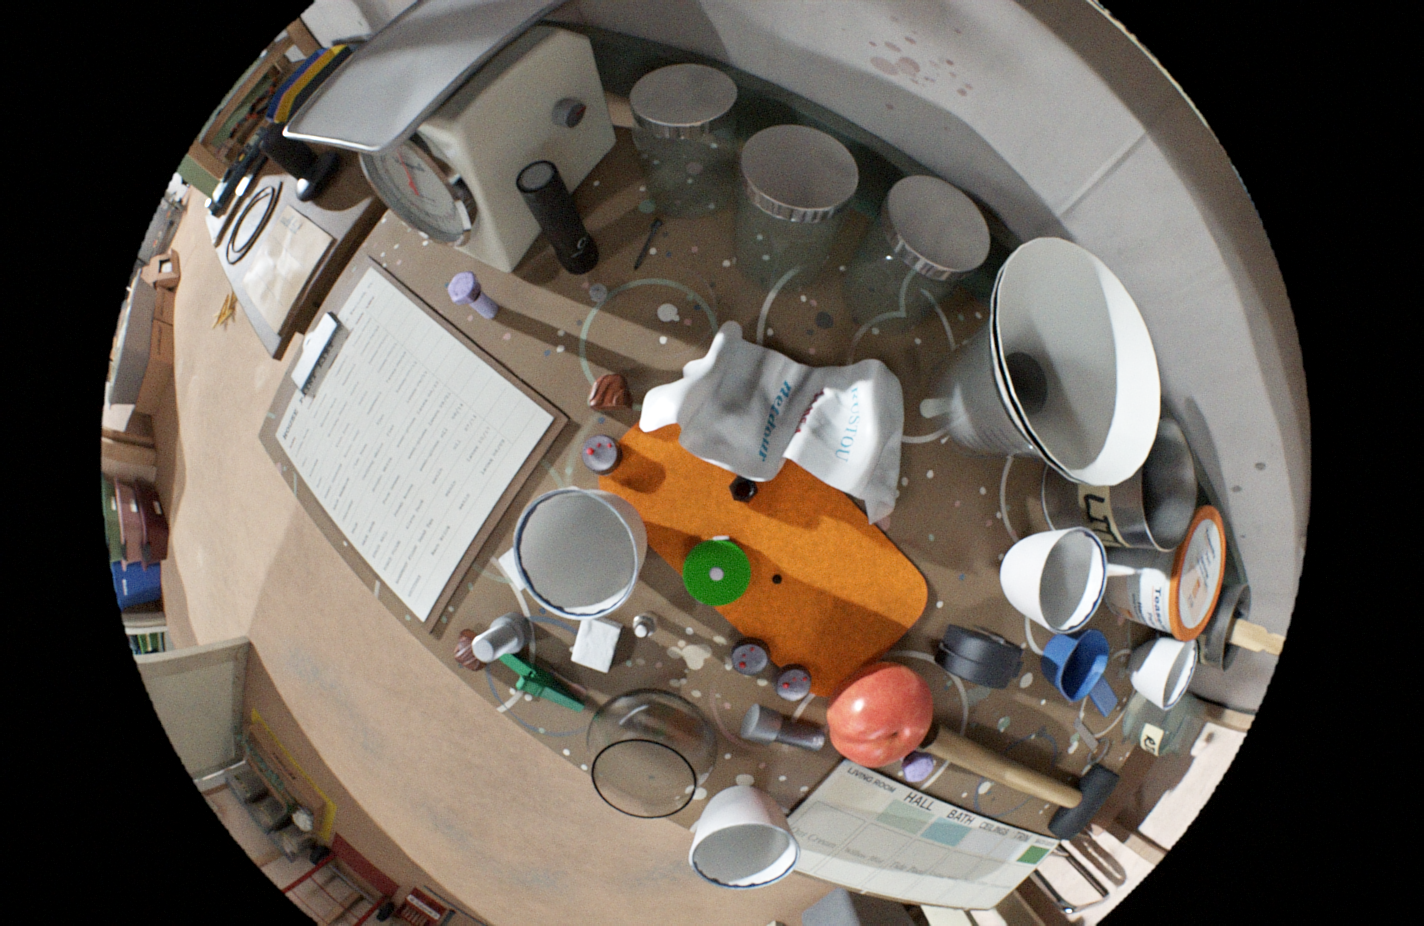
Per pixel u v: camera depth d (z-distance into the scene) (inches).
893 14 7.31
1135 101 4.26
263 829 31.42
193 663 30.36
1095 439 9.76
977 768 13.15
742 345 15.29
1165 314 9.02
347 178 17.38
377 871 42.96
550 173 10.66
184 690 26.64
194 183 19.87
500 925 42.67
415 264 15.92
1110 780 11.71
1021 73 6.56
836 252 15.64
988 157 10.15
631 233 15.79
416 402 15.31
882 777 14.08
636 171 16.00
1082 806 11.93
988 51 6.63
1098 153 6.88
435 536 14.96
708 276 15.62
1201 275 6.52
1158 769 25.10
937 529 14.91
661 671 14.73
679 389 12.76
